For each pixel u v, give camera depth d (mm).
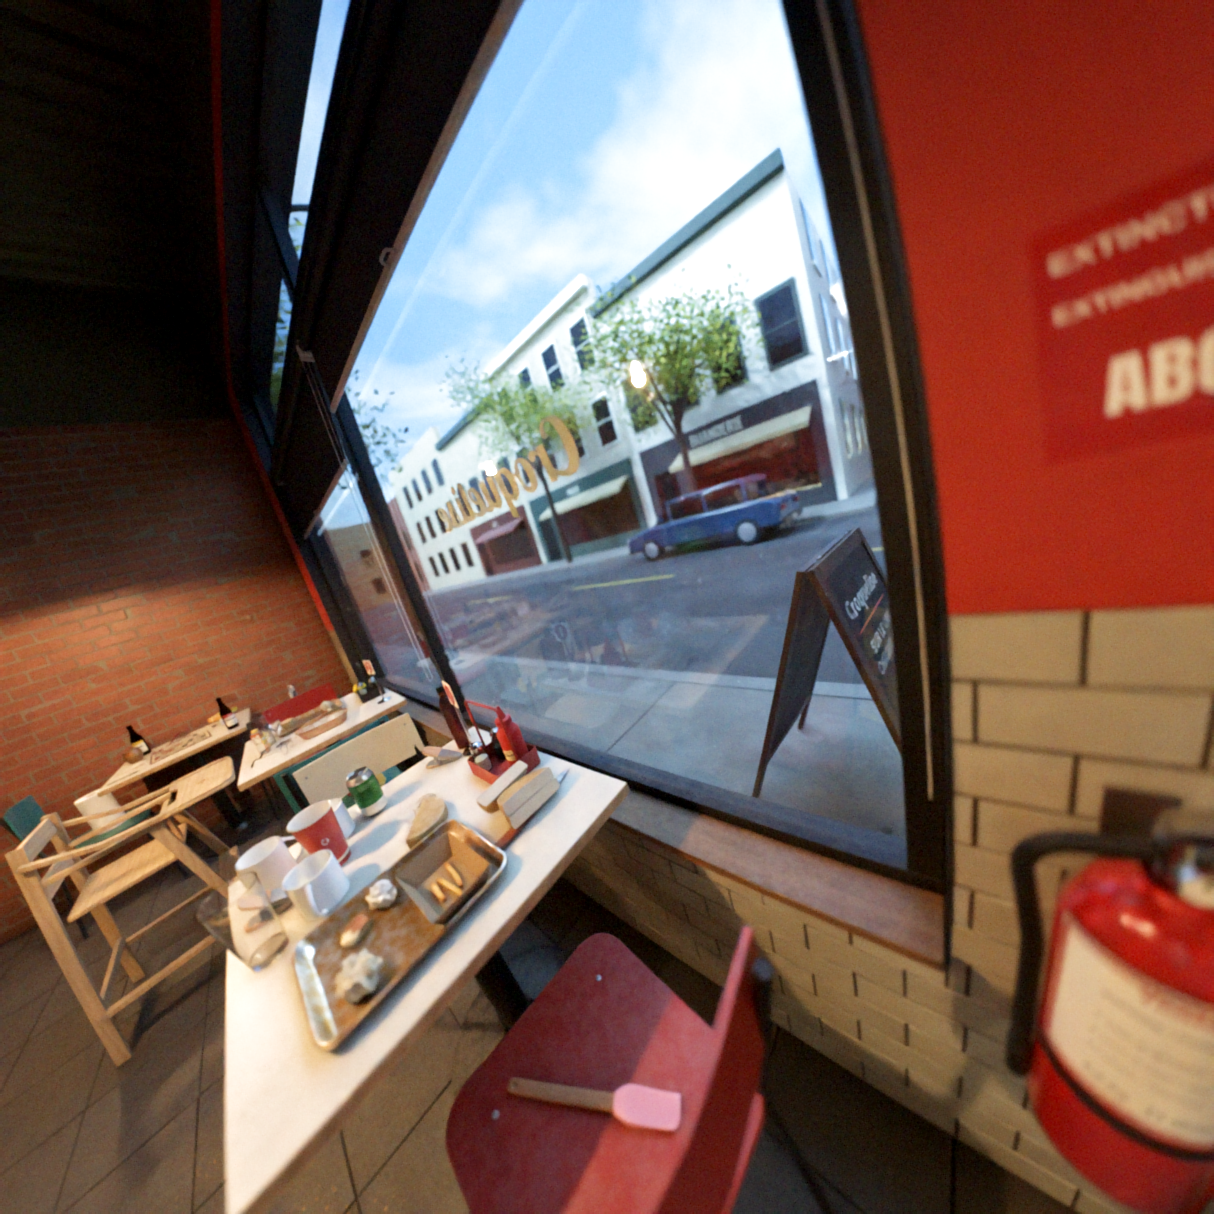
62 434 2022
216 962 1340
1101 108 187
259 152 1135
